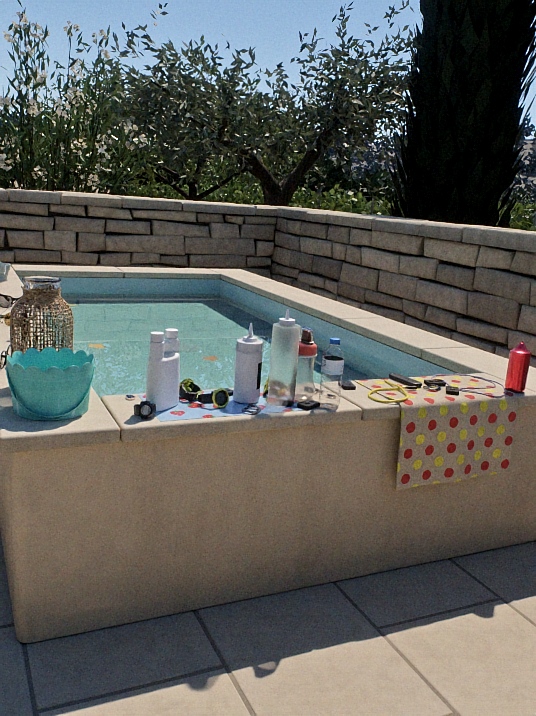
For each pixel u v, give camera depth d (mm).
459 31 6859
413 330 2886
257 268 5341
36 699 1391
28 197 4461
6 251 4504
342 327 3055
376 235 4042
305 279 4877
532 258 2970
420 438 1838
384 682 1513
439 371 2446
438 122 7254
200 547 1680
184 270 4409
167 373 1603
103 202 4669
